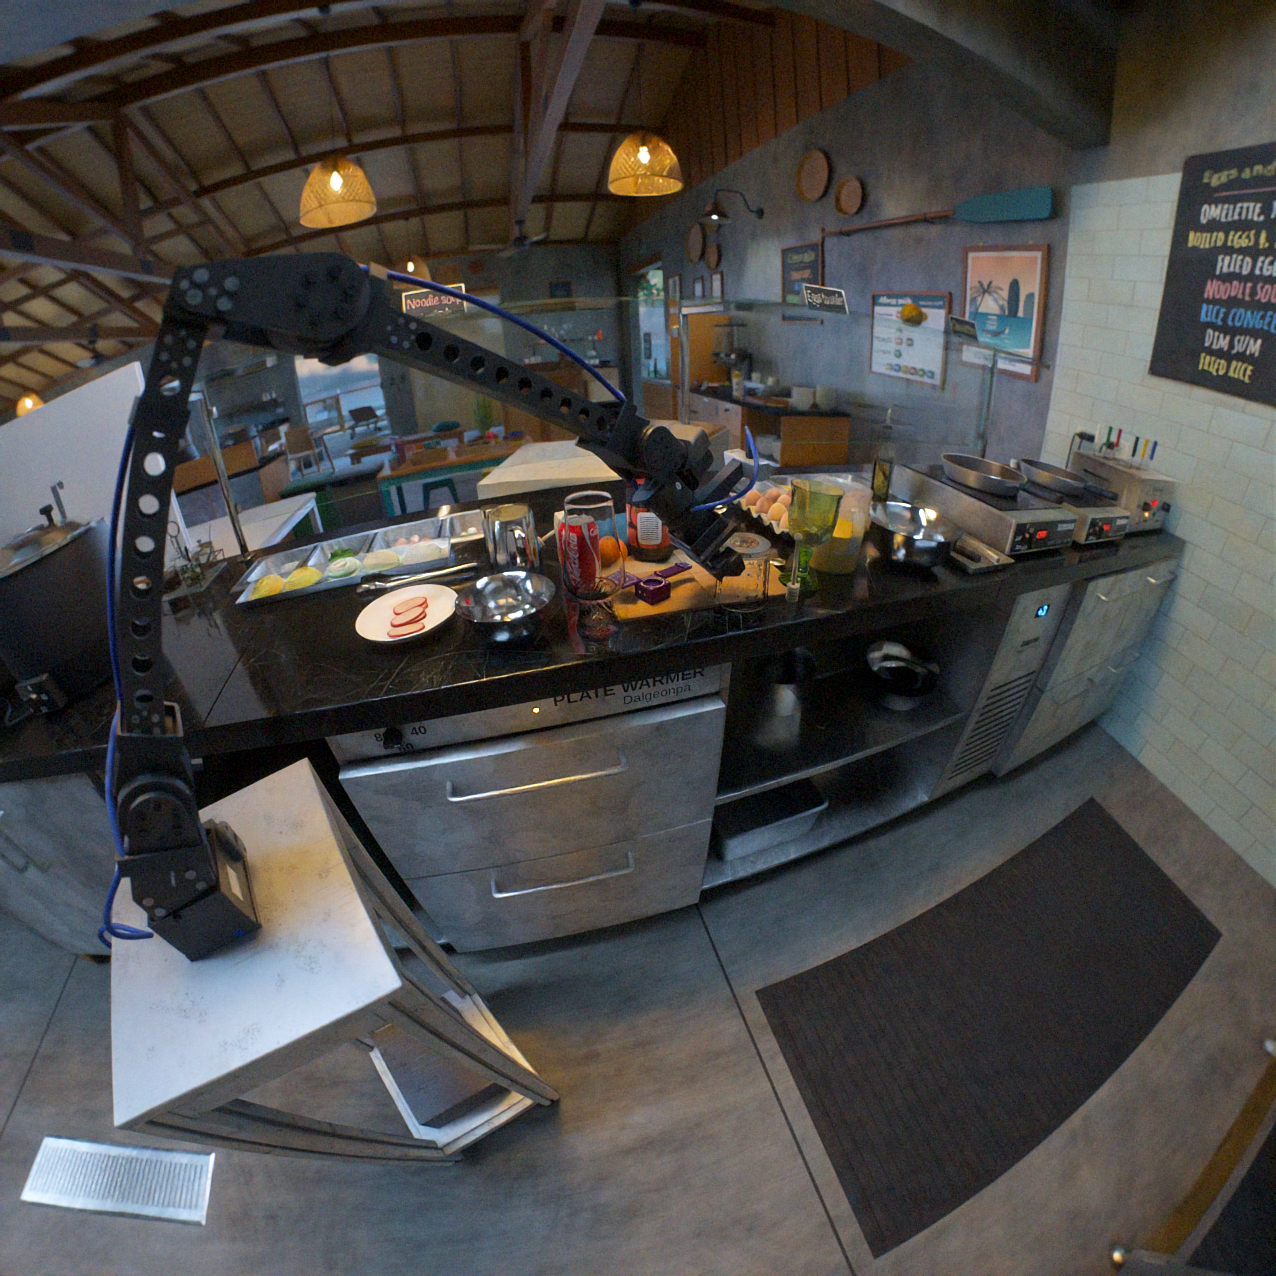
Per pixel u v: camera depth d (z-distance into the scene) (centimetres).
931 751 124.8
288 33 182.1
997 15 55.2
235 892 32.2
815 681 126.0
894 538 78.8
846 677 126.4
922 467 112.6
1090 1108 52.9
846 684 124.0
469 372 36.7
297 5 124.0
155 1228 37.9
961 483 100.7
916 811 139.2
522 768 72.1
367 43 206.3
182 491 277.5
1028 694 115.6
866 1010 90.0
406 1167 62.5
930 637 120.6
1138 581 101.8
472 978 105.2
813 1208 53.8
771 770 102.2
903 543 78.0
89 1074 58.6
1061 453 154.0
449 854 79.1
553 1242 51.9
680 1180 62.7
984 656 101.8
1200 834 99.1
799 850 119.5
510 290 660.5
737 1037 90.2
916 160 159.0
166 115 201.1
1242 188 50.2
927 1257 40.6
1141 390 108.4
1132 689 137.3
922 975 94.3
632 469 58.1
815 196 241.3
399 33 208.3
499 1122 66.0
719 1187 60.6
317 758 112.1
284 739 59.2
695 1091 80.0
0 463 75.2
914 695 106.3
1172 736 118.5
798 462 303.9
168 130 215.7
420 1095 62.3
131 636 23.3
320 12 131.8
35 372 407.3
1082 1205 38.4
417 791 69.6
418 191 447.3
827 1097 73.9
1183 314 82.3
